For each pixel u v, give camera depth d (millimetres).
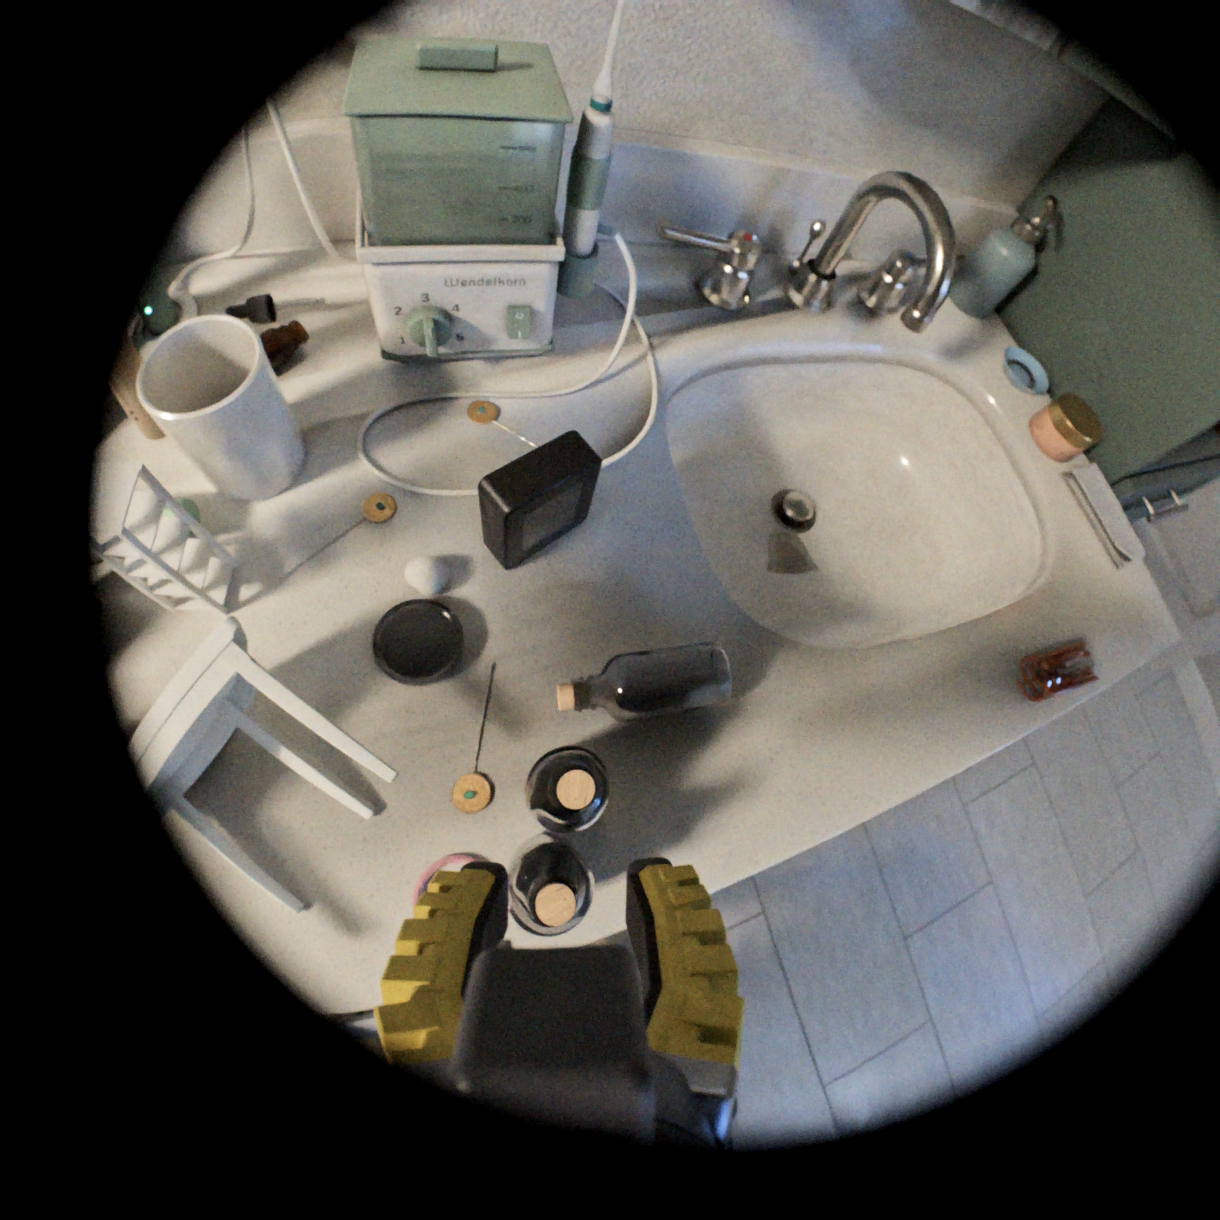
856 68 426
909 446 708
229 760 249
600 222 482
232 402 238
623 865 292
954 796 1332
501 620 329
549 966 65
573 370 427
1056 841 1367
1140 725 1650
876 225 586
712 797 324
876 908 1152
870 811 350
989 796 1363
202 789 238
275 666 276
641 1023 58
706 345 486
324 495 324
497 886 137
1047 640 467
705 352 481
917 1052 1029
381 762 227
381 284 308
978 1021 1095
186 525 237
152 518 210
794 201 525
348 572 311
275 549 301
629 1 332
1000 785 1388
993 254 590
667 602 368
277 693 217
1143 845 1452
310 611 295
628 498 393
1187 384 507
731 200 503
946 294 410
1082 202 565
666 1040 89
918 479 708
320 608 297
